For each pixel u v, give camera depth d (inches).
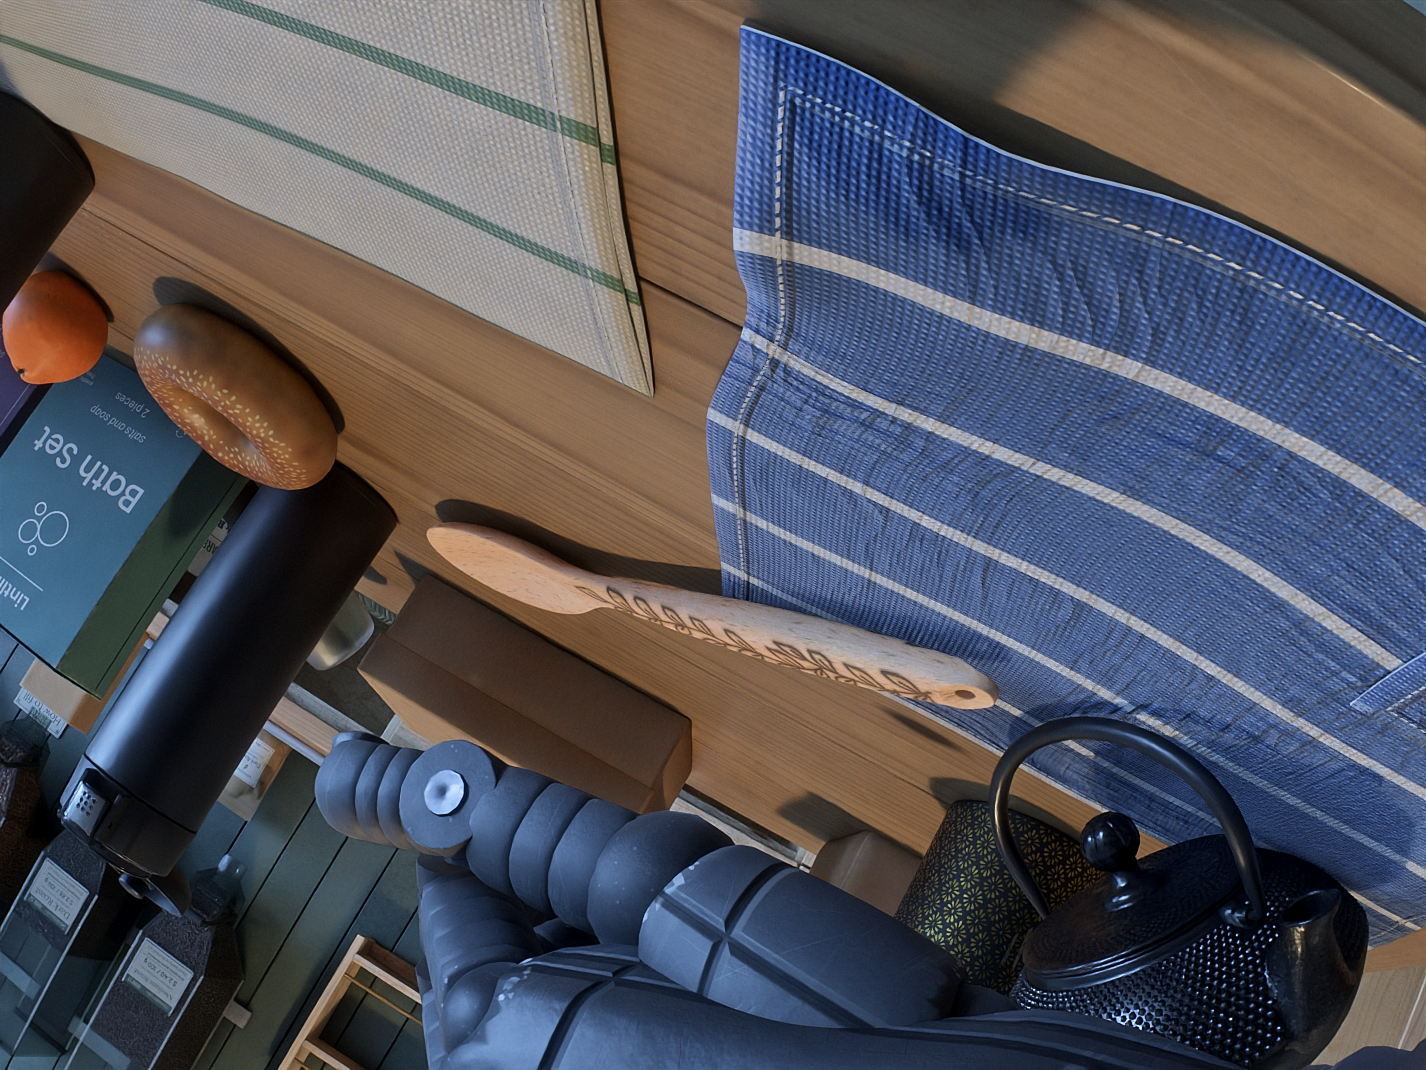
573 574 18.50
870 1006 4.31
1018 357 8.81
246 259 15.58
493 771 5.67
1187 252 7.04
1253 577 9.67
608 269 10.79
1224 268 6.98
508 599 24.10
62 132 15.00
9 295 15.22
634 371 12.32
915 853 25.04
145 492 23.66
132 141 13.72
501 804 5.55
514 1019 4.66
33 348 20.51
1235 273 6.96
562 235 10.67
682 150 9.00
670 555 16.97
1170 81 6.10
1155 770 14.32
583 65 8.41
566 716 24.74
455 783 5.69
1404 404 7.00
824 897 4.80
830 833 27.62
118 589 23.23
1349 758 11.36
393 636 25.30
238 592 20.96
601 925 5.13
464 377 15.20
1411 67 5.46
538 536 19.43
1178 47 5.87
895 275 8.65
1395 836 12.25
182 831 20.37
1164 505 9.54
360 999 88.40
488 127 9.72
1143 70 6.14
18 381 25.59
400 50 9.32
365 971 89.19
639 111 8.83
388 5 8.82
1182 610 10.77
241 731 21.01
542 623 24.33
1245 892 12.71
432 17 8.70
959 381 9.53
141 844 19.72
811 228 8.56
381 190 11.66
